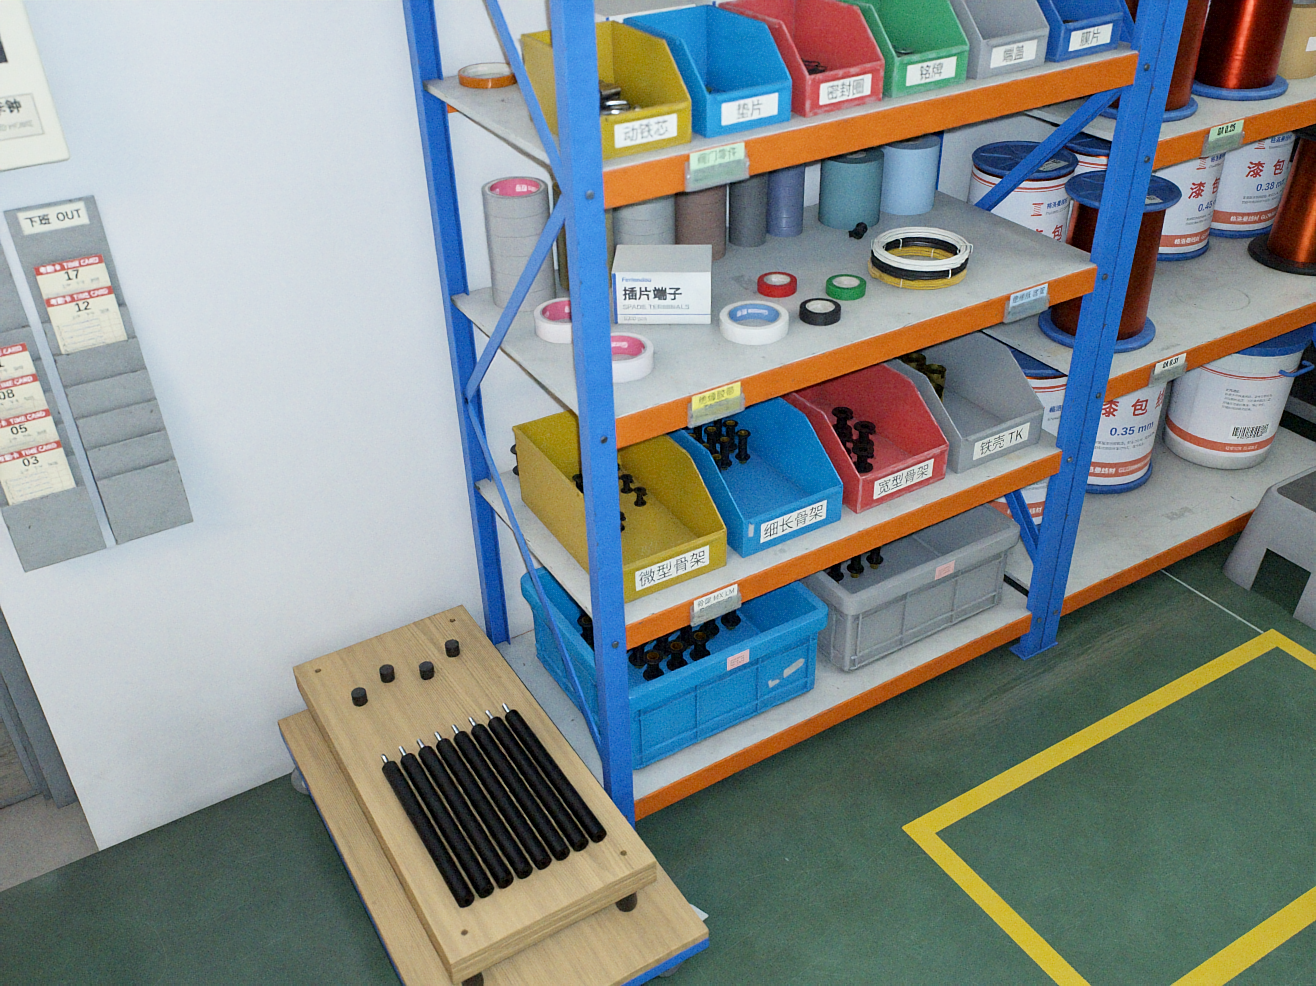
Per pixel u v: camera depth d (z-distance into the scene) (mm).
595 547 1738
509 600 2374
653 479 2103
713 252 2075
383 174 1844
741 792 2222
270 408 1924
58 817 2209
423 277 1957
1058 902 2014
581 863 1769
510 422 2178
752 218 2104
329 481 2040
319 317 1896
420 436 2093
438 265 1952
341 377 1963
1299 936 1957
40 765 2165
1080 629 2584
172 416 1847
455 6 1785
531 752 1930
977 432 2284
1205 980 1893
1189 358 2310
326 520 2072
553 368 1768
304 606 2130
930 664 2333
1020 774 2247
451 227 1933
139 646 1998
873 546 2070
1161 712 2375
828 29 1713
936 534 2577
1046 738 2322
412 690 2081
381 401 2021
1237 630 2574
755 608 2374
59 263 1651
